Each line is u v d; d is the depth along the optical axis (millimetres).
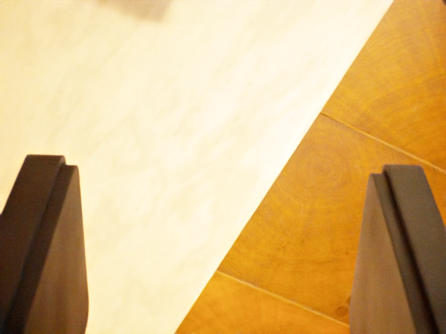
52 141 199
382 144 1146
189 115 195
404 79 1093
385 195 109
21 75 190
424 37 1061
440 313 87
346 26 183
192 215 210
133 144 199
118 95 192
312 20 182
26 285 91
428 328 87
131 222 211
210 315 1314
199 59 187
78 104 193
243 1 180
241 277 1273
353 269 1263
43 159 112
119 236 214
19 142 199
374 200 112
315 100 193
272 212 1208
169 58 187
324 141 1144
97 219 211
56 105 194
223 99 193
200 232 213
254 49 186
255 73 189
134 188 206
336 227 1222
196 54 187
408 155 1156
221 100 193
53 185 108
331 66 188
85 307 126
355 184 1181
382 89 1101
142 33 184
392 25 1053
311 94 192
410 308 90
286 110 194
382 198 109
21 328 85
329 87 191
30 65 188
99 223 212
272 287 1283
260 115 195
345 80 1094
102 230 213
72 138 198
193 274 220
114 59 187
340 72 189
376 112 1119
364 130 1134
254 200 208
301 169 1168
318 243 1237
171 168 203
